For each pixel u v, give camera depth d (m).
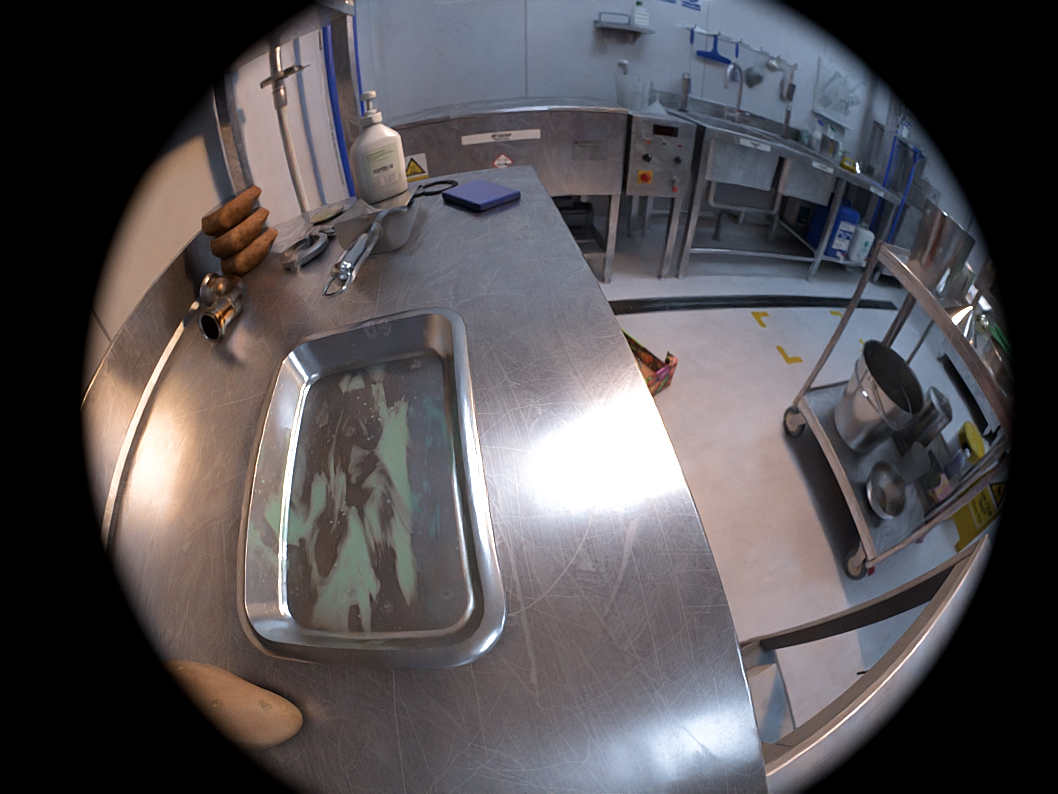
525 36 1.184
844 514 1.067
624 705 0.138
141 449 0.215
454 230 0.416
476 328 0.301
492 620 0.144
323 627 0.155
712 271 2.002
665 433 0.240
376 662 0.126
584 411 0.251
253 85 0.351
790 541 1.034
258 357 0.290
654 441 0.236
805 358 1.575
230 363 0.288
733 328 1.683
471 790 0.103
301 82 0.546
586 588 0.181
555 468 0.225
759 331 1.680
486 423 0.245
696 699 0.136
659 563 0.188
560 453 0.231
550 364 0.276
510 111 1.059
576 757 0.120
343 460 0.224
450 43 1.144
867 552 0.793
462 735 0.126
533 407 0.253
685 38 1.196
